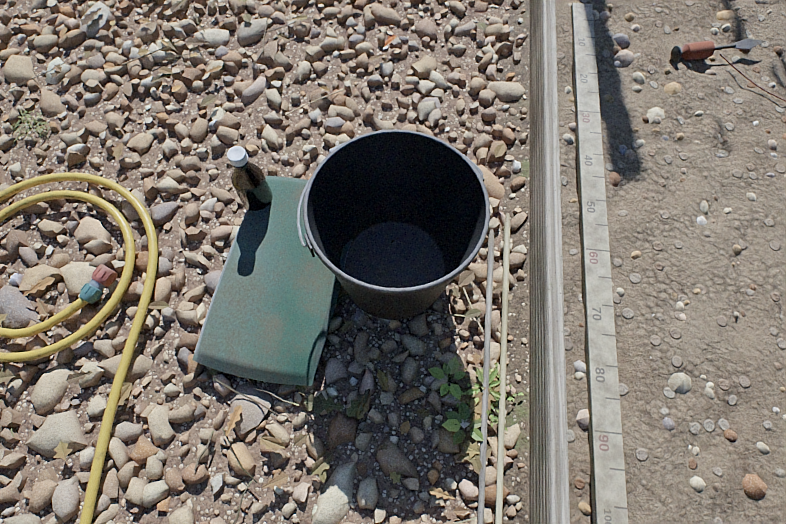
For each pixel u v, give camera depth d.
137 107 1.131
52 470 0.828
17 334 0.883
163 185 1.027
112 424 0.835
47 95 1.119
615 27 1.120
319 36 1.223
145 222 0.973
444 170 0.821
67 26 1.205
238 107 1.125
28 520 0.789
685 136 0.999
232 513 0.808
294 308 0.886
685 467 0.757
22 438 0.850
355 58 1.196
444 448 0.834
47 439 0.829
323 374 0.898
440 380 0.878
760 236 0.906
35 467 0.832
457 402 0.861
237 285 0.904
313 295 0.896
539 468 0.767
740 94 1.050
